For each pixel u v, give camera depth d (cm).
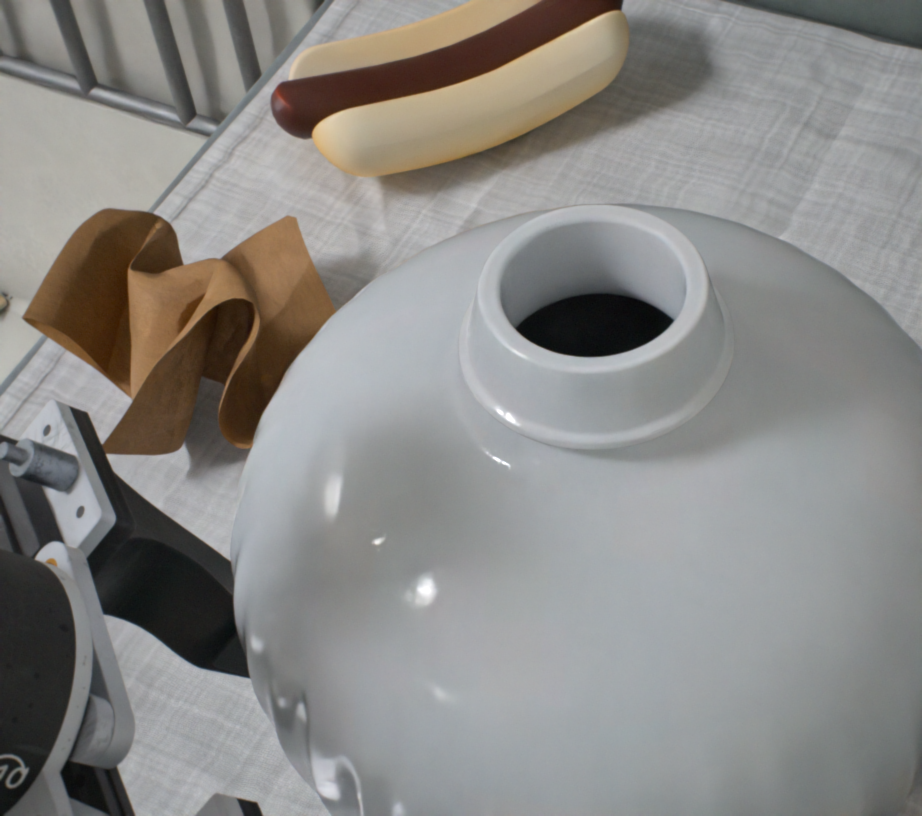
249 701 63.0
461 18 77.8
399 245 75.4
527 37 76.6
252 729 62.3
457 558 37.3
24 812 36.9
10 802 37.1
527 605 36.7
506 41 76.6
